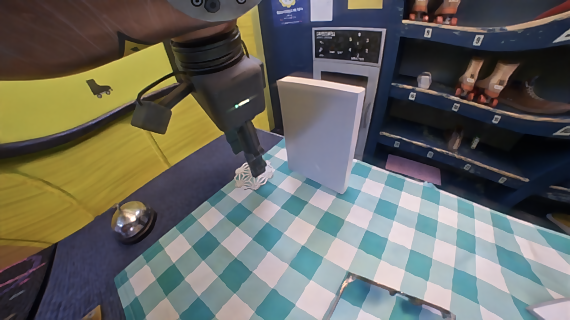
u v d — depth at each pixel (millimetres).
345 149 254
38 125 196
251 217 290
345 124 230
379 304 178
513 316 147
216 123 167
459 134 1087
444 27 709
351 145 244
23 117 188
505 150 1058
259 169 277
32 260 228
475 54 896
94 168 271
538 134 689
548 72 765
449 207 270
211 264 230
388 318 164
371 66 1075
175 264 228
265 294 199
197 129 451
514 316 147
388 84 1076
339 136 247
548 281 168
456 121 1221
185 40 110
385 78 1065
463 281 176
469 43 679
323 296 194
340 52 1134
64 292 190
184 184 362
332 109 230
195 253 242
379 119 1254
